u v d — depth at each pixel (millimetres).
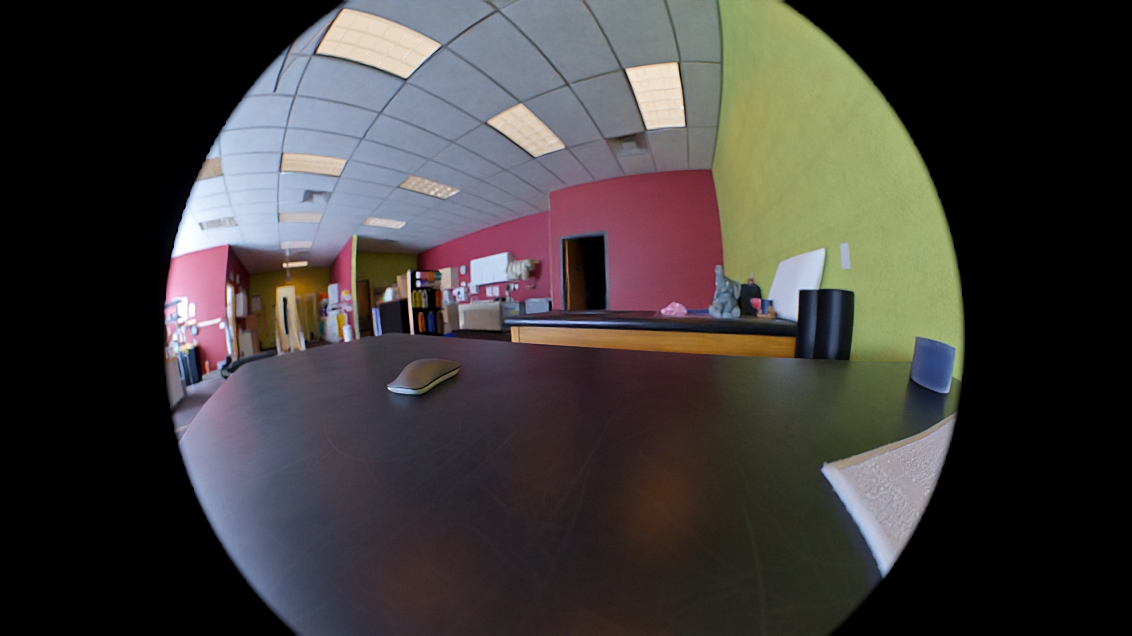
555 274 4828
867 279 373
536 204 5255
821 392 157
